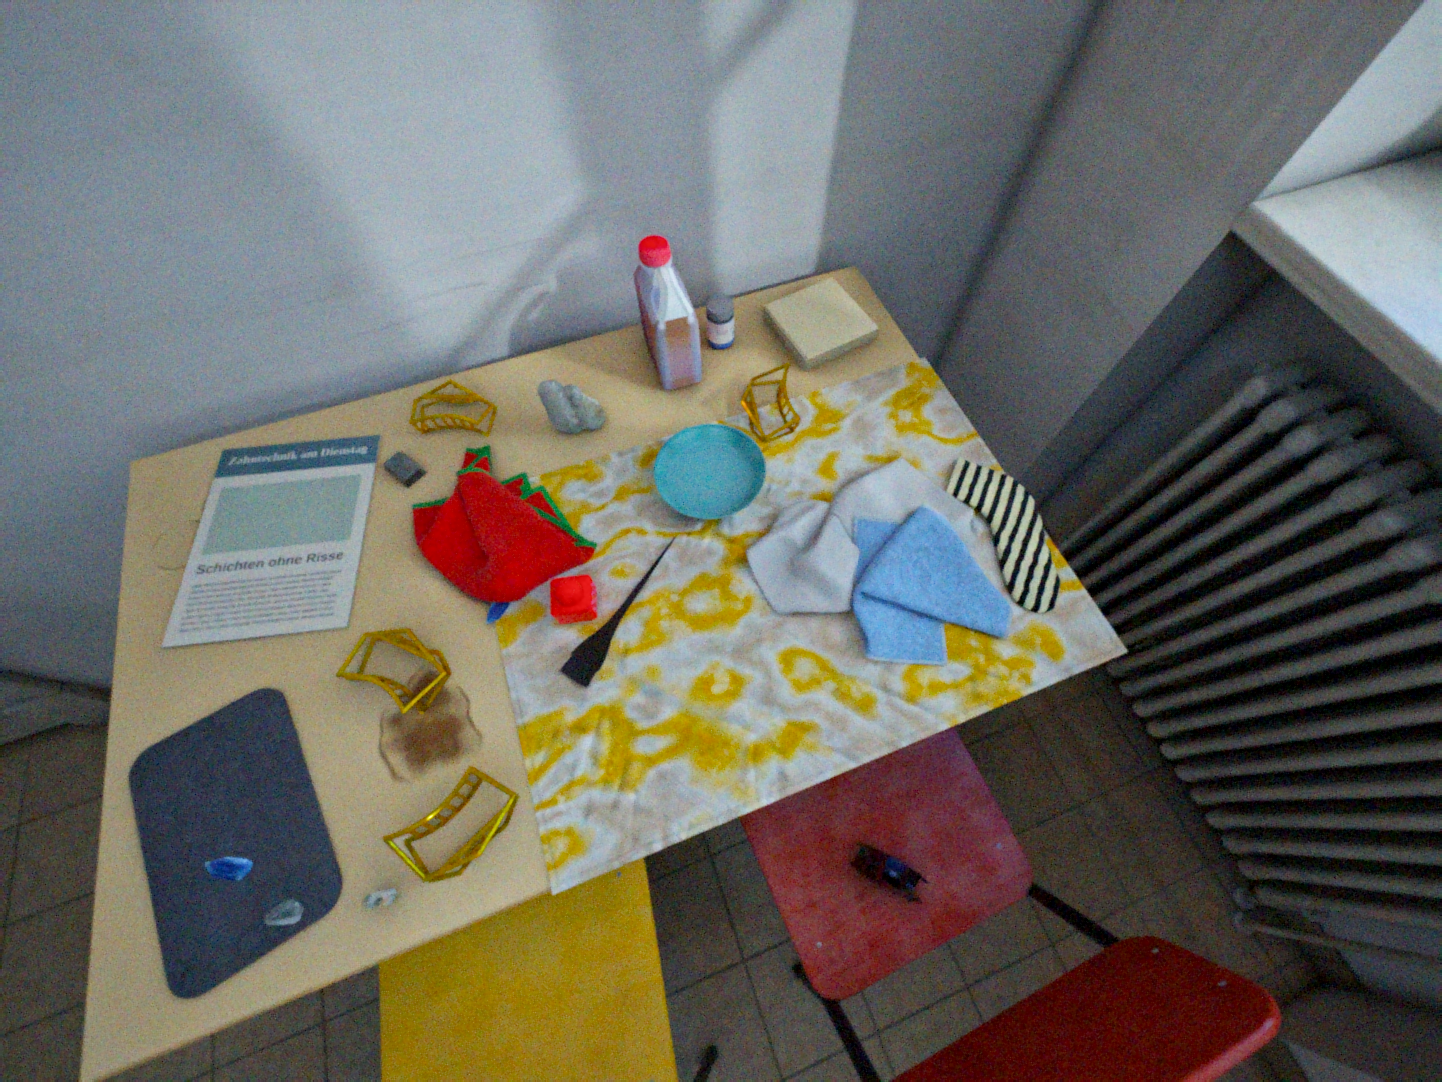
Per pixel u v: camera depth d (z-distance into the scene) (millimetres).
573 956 785
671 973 1148
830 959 785
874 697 645
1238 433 836
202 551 716
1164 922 1188
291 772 606
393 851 553
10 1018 1113
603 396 829
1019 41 768
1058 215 927
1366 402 794
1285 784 950
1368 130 636
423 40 554
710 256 882
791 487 763
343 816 592
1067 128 864
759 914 1191
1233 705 1031
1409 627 750
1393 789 789
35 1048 1094
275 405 832
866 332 851
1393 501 719
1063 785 1300
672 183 763
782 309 870
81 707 1259
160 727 629
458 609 689
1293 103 613
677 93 673
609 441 795
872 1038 1105
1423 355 571
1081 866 1231
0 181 532
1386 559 713
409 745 621
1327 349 816
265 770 607
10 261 584
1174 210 760
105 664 1207
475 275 773
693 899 1202
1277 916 1193
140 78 508
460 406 821
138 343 694
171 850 574
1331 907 931
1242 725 1075
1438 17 530
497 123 634
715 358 861
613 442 795
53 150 527
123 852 577
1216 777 1122
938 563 702
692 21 618
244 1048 1095
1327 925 1107
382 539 729
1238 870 1229
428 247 720
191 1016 521
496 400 825
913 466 778
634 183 745
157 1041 513
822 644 671
